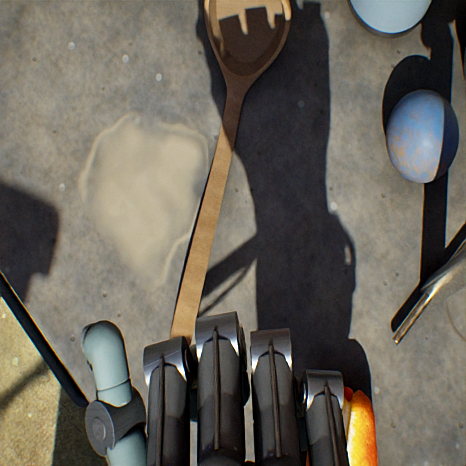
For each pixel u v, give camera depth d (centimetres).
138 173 66.7
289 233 66.0
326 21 68.8
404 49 68.4
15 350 154.3
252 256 65.7
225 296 65.2
